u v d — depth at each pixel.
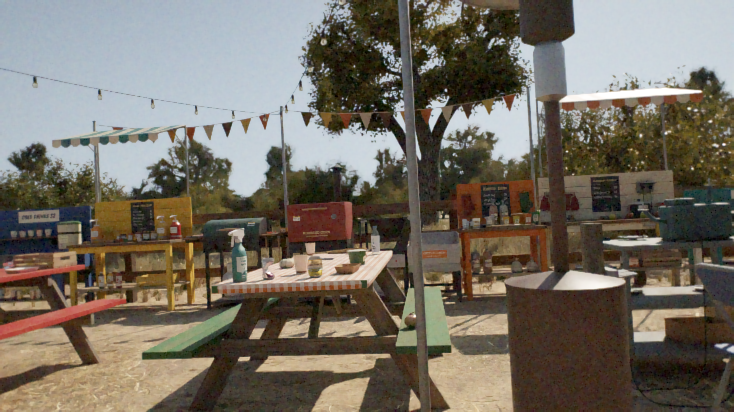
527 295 1.917
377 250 3.763
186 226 6.876
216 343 2.770
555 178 2.029
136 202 6.962
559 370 1.841
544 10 1.976
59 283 6.447
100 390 3.323
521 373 1.961
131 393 3.230
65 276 7.258
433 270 5.859
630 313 2.953
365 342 2.679
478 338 4.153
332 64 21.708
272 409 2.829
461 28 24.334
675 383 2.902
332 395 3.001
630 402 1.891
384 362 3.617
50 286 4.053
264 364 3.726
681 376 3.011
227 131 6.972
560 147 2.034
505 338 4.107
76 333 4.021
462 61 20.955
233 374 3.520
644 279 6.398
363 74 21.653
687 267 5.615
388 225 6.009
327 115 6.823
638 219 5.658
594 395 1.813
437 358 3.646
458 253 5.832
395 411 2.707
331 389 3.107
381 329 2.750
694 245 2.915
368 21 19.683
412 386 2.726
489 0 2.394
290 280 2.455
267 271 2.531
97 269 6.948
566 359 1.831
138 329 5.253
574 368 1.822
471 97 21.547
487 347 3.867
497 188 6.419
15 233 7.057
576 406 1.819
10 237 7.167
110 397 3.174
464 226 6.117
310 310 3.731
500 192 6.414
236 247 2.493
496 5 2.449
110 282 6.488
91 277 7.039
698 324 3.117
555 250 2.035
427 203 6.697
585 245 2.720
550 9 1.969
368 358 3.726
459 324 4.676
